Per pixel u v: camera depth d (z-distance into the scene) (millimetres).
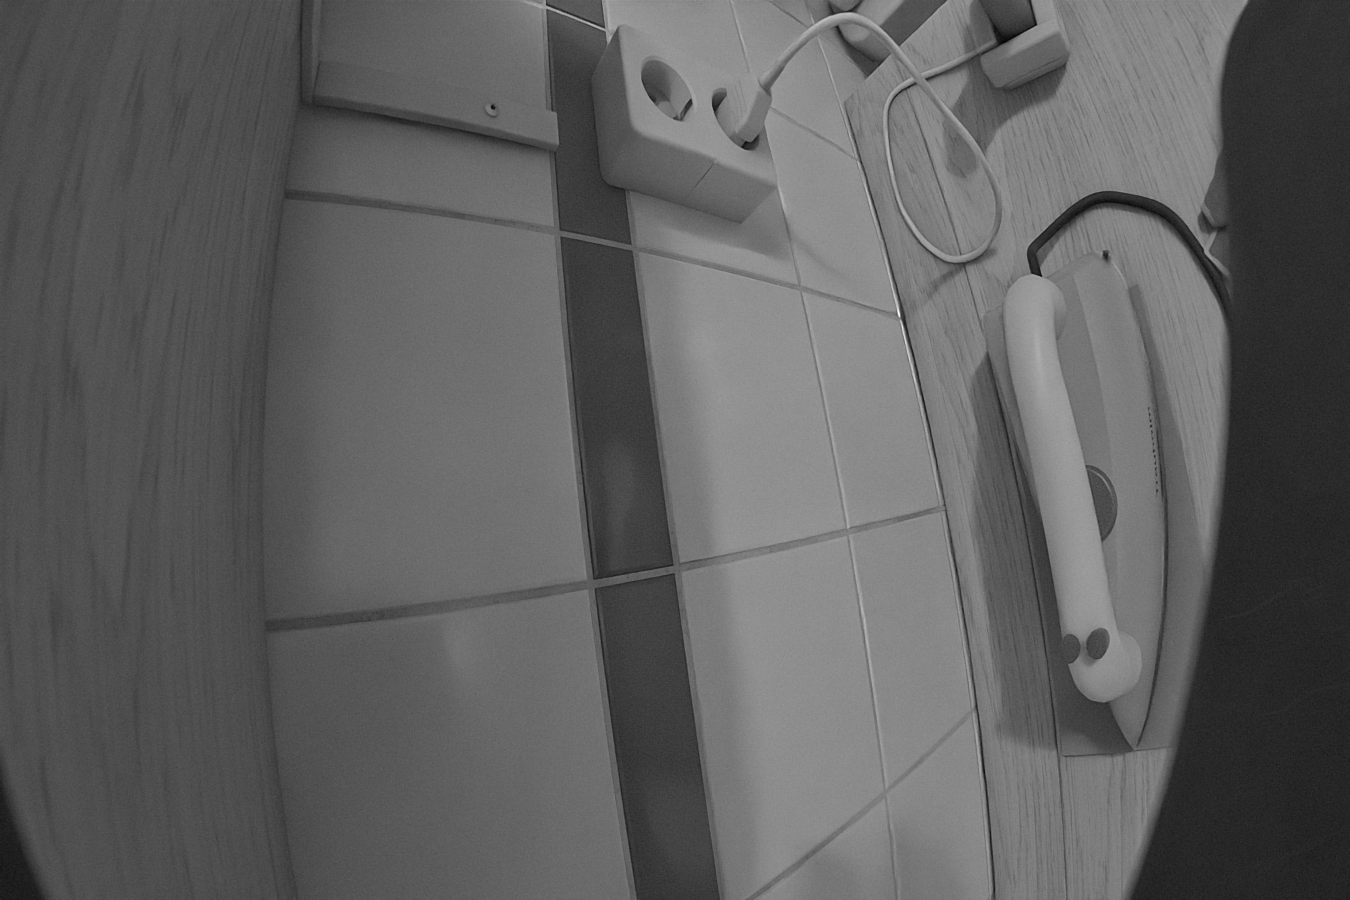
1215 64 219
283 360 177
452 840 174
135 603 52
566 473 241
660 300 299
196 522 85
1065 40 299
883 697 334
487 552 211
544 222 265
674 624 255
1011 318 264
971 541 411
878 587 356
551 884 190
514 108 258
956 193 414
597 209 288
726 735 256
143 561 57
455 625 196
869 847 296
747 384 324
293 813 143
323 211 198
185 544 77
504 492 221
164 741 56
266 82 124
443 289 225
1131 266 294
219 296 100
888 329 450
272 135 144
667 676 246
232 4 78
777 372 344
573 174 284
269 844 111
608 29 334
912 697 354
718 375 312
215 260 95
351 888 148
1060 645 228
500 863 181
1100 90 298
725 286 334
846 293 421
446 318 223
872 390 409
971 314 408
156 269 61
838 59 553
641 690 236
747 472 307
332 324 192
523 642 211
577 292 267
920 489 421
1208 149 235
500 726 196
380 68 227
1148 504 253
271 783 127
